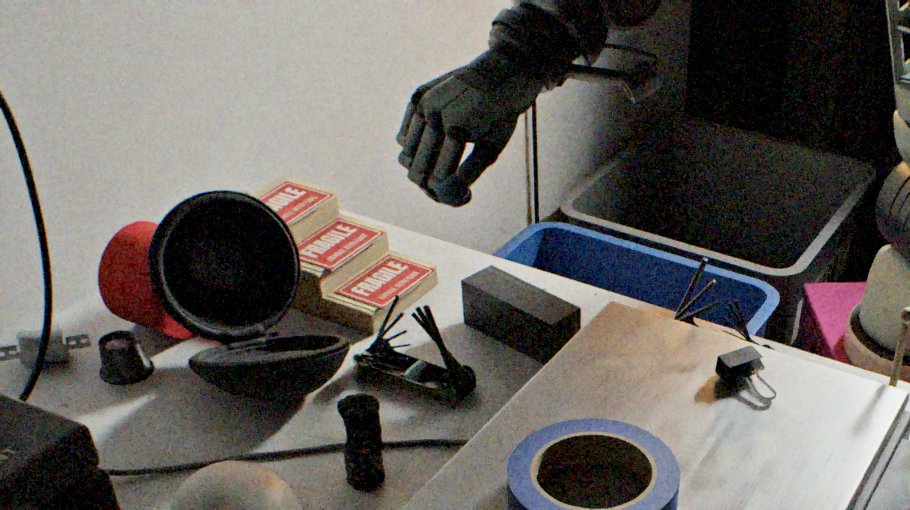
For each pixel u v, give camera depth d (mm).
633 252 1637
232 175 1121
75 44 917
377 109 1294
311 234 1029
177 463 856
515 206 1654
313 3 1148
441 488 776
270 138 1153
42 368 926
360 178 1306
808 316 1661
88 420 884
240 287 941
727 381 896
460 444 896
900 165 1423
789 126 3143
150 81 995
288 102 1160
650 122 1997
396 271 1038
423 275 1037
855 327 1526
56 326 920
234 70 1080
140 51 976
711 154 2000
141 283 917
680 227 2103
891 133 3219
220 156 1098
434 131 826
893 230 1429
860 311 1528
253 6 1077
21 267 936
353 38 1219
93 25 927
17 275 935
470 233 1564
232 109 1093
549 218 1763
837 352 1554
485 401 946
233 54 1073
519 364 989
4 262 920
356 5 1207
